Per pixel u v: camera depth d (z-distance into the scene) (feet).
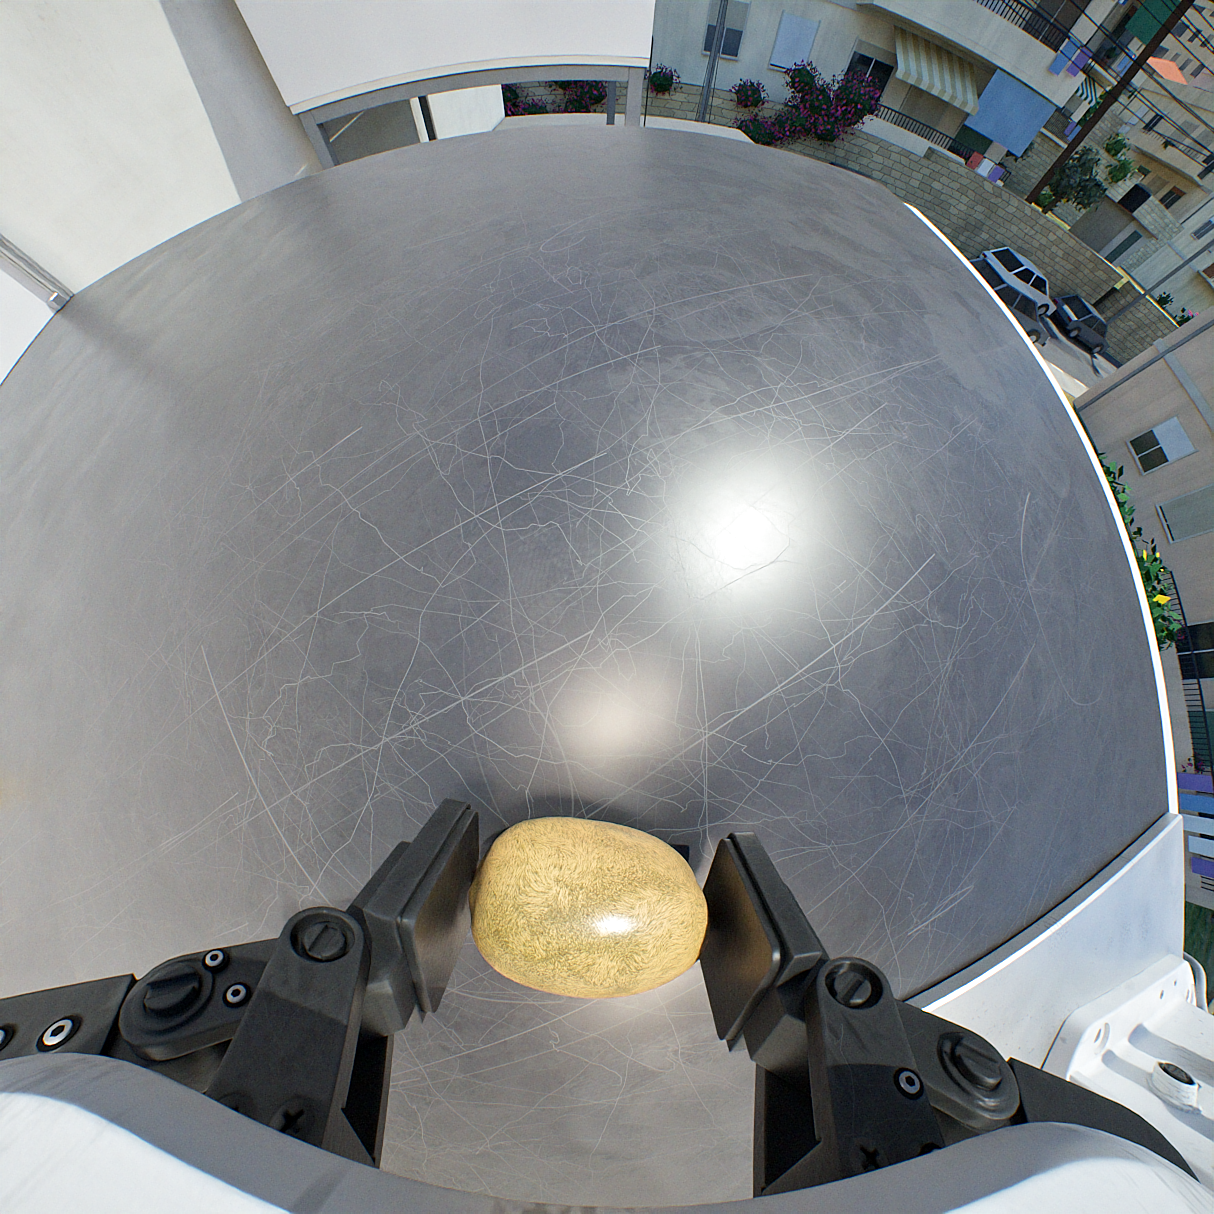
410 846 0.182
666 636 0.359
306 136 1.591
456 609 0.356
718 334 0.451
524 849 0.214
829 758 0.338
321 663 0.338
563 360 0.427
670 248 0.508
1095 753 0.338
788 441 0.414
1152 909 0.232
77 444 0.402
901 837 0.318
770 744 0.340
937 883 0.302
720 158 0.708
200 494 0.376
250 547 0.361
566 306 0.453
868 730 0.345
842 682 0.355
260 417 0.406
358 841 0.300
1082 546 0.432
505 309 0.450
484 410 0.406
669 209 0.558
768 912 0.166
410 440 0.395
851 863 0.312
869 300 0.521
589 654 0.353
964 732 0.346
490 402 0.409
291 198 0.659
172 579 0.345
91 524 0.357
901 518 0.401
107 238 0.708
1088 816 0.312
